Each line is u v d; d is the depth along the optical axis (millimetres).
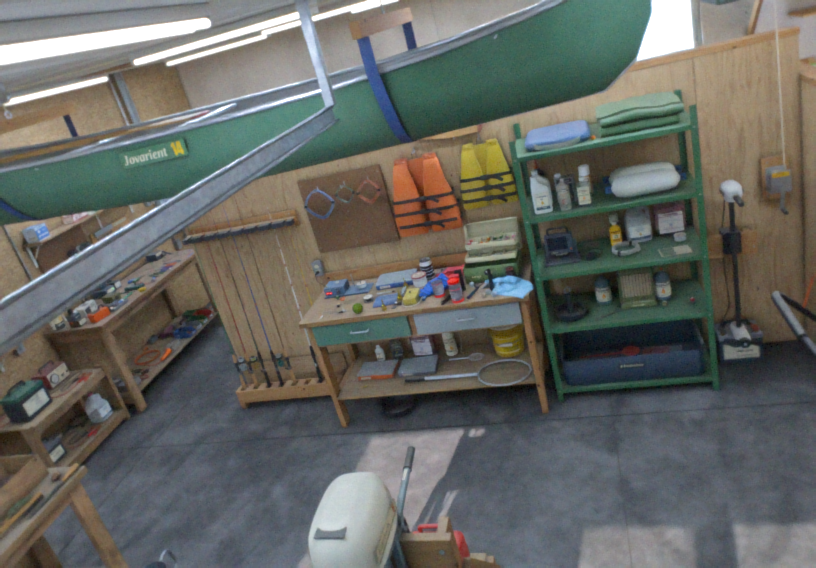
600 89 2627
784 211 3598
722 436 3549
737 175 3805
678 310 3814
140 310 6517
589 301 4190
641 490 3342
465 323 3952
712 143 3759
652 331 4296
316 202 4460
